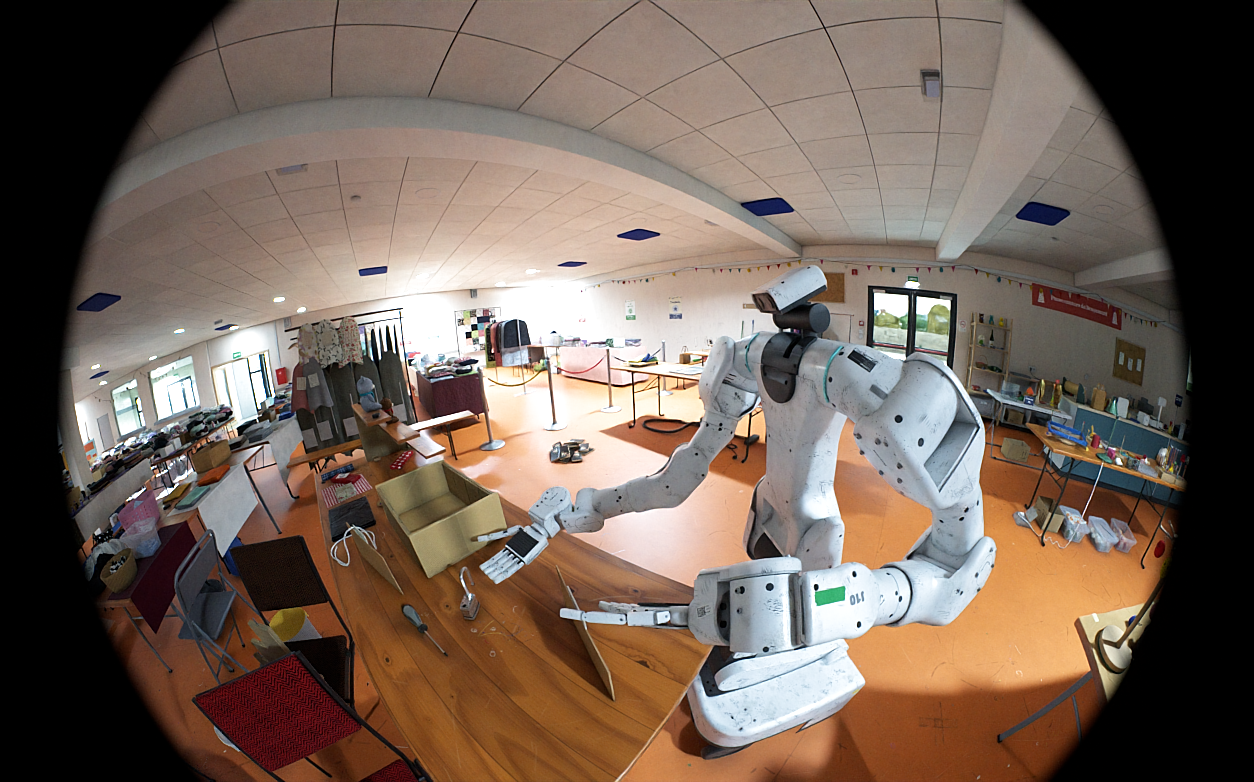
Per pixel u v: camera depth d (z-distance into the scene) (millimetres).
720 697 633
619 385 6484
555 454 3165
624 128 1762
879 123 1109
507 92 1174
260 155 516
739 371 653
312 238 2172
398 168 1660
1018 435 2319
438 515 965
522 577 725
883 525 1677
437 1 368
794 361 437
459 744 279
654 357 3961
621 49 922
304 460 1985
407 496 974
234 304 2638
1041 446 1832
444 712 334
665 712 377
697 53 928
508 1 495
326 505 939
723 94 1280
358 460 1403
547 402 5441
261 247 1666
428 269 5581
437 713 328
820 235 4278
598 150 1880
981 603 757
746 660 650
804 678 626
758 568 261
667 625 330
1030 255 1658
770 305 445
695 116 1574
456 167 1958
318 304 5628
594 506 754
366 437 1376
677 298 7792
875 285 4328
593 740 327
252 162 511
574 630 570
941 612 212
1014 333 2432
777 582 249
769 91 1162
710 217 3351
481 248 4852
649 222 4335
